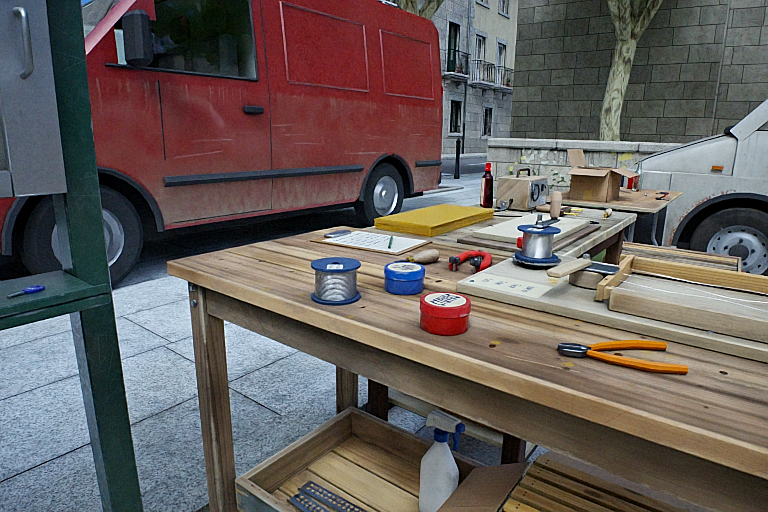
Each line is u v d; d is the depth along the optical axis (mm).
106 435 902
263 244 1150
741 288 782
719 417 457
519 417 588
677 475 485
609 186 2650
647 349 609
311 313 736
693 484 477
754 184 3186
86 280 832
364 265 982
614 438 520
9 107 682
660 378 534
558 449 563
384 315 713
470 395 626
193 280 931
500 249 1223
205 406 1044
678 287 808
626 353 597
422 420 1887
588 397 496
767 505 439
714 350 601
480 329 667
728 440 423
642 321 654
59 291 733
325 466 1281
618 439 517
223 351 1035
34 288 728
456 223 1471
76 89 771
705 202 3381
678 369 539
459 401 639
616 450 521
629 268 860
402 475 1252
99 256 843
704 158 3352
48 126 727
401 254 1077
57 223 824
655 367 543
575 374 542
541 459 951
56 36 735
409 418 1899
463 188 9196
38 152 722
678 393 502
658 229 3606
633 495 851
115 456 922
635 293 677
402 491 1194
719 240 3445
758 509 444
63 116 762
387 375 709
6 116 681
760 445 413
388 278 809
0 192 691
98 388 877
